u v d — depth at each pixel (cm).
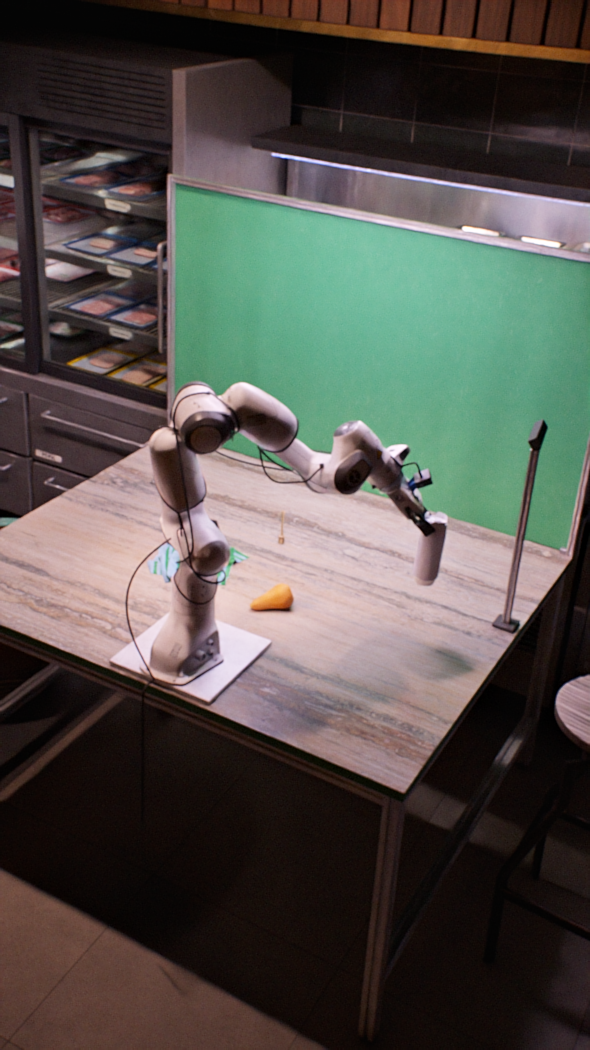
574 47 325.8
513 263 325.6
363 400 367.7
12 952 310.4
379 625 310.1
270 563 335.7
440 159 393.4
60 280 481.6
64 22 460.8
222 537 270.0
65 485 469.5
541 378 334.3
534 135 411.1
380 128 437.6
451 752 390.1
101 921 320.2
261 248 365.2
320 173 438.4
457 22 338.5
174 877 335.0
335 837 352.2
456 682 289.5
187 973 306.9
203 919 322.4
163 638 282.5
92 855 340.9
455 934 323.2
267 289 369.8
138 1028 292.4
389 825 261.3
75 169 488.3
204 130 388.6
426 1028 297.1
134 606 311.7
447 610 318.7
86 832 348.7
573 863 349.6
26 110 407.0
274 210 357.8
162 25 466.6
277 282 367.2
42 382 453.6
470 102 417.7
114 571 327.0
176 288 387.8
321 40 436.3
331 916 325.8
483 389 344.7
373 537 353.0
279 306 370.4
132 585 321.0
